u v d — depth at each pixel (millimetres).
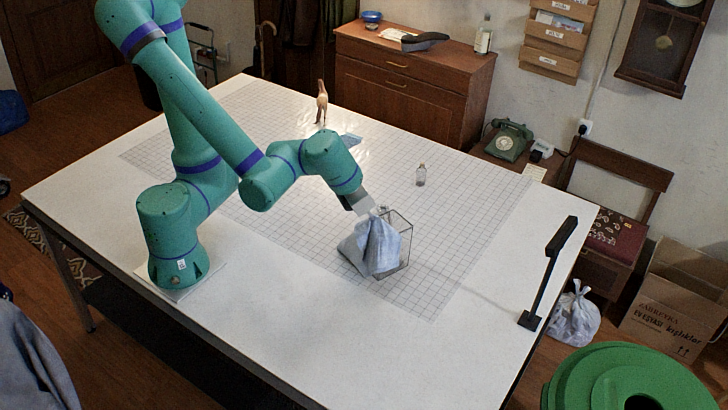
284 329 1554
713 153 2313
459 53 2693
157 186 1575
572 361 1673
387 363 1476
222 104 2558
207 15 3895
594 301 2818
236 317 1579
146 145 2268
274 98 2617
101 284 2476
